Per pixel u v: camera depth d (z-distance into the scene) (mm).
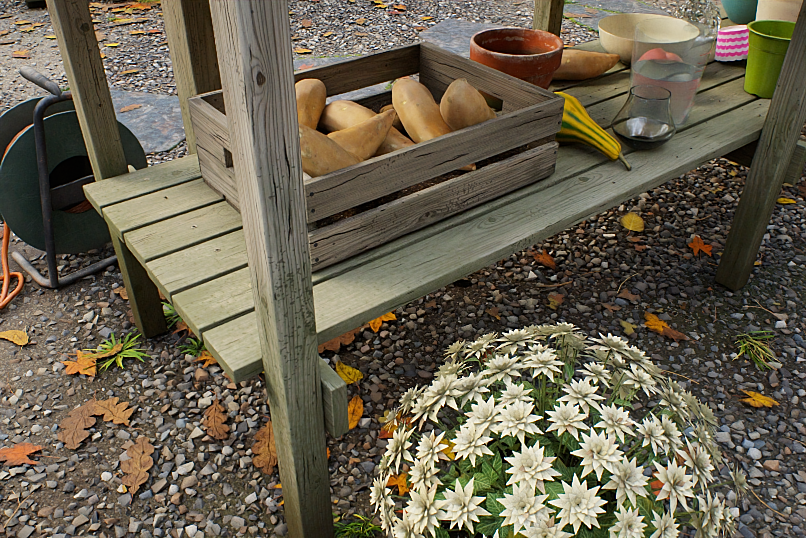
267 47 492
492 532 603
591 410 655
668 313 1238
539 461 534
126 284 1131
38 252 1385
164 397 1070
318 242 782
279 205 562
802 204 1552
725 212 1529
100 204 938
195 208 935
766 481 949
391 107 1037
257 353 700
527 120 904
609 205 964
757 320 1226
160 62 2297
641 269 1353
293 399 680
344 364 1119
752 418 1042
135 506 914
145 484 942
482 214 930
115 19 2652
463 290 1291
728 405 1062
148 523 893
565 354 776
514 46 1254
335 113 964
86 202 1375
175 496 919
